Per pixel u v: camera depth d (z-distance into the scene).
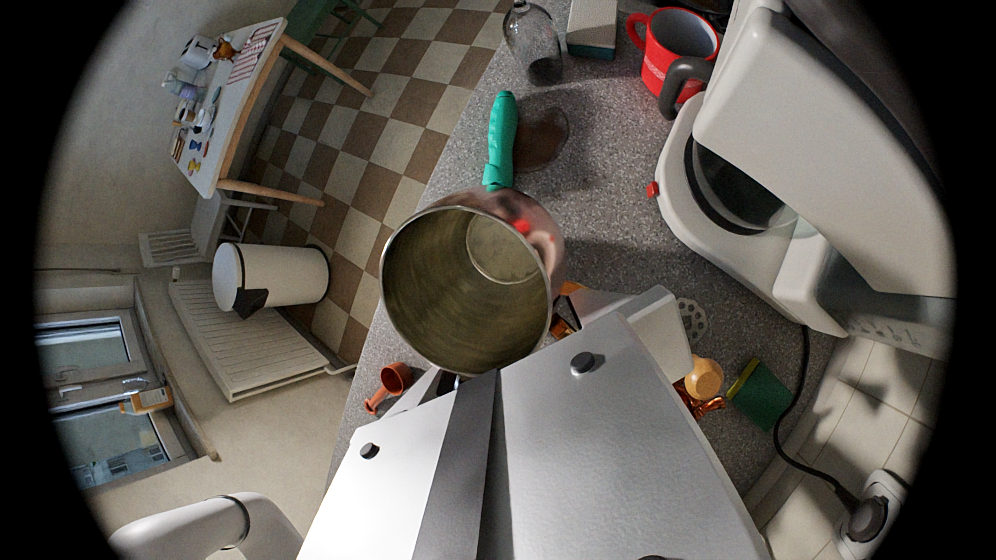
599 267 0.353
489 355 0.174
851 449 0.158
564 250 0.166
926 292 0.051
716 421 0.310
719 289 0.310
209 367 0.936
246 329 1.245
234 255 1.065
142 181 1.115
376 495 0.067
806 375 0.267
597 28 0.303
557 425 0.061
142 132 0.967
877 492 0.084
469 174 0.396
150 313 0.943
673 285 0.327
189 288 1.188
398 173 1.475
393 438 0.089
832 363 0.247
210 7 0.906
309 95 1.700
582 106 0.350
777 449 0.252
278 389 1.166
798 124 0.072
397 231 0.137
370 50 1.541
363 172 1.543
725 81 0.085
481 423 0.072
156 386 0.792
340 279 1.601
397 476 0.071
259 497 0.234
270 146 1.826
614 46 0.301
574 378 0.072
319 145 1.652
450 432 0.075
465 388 0.093
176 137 1.117
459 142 0.399
